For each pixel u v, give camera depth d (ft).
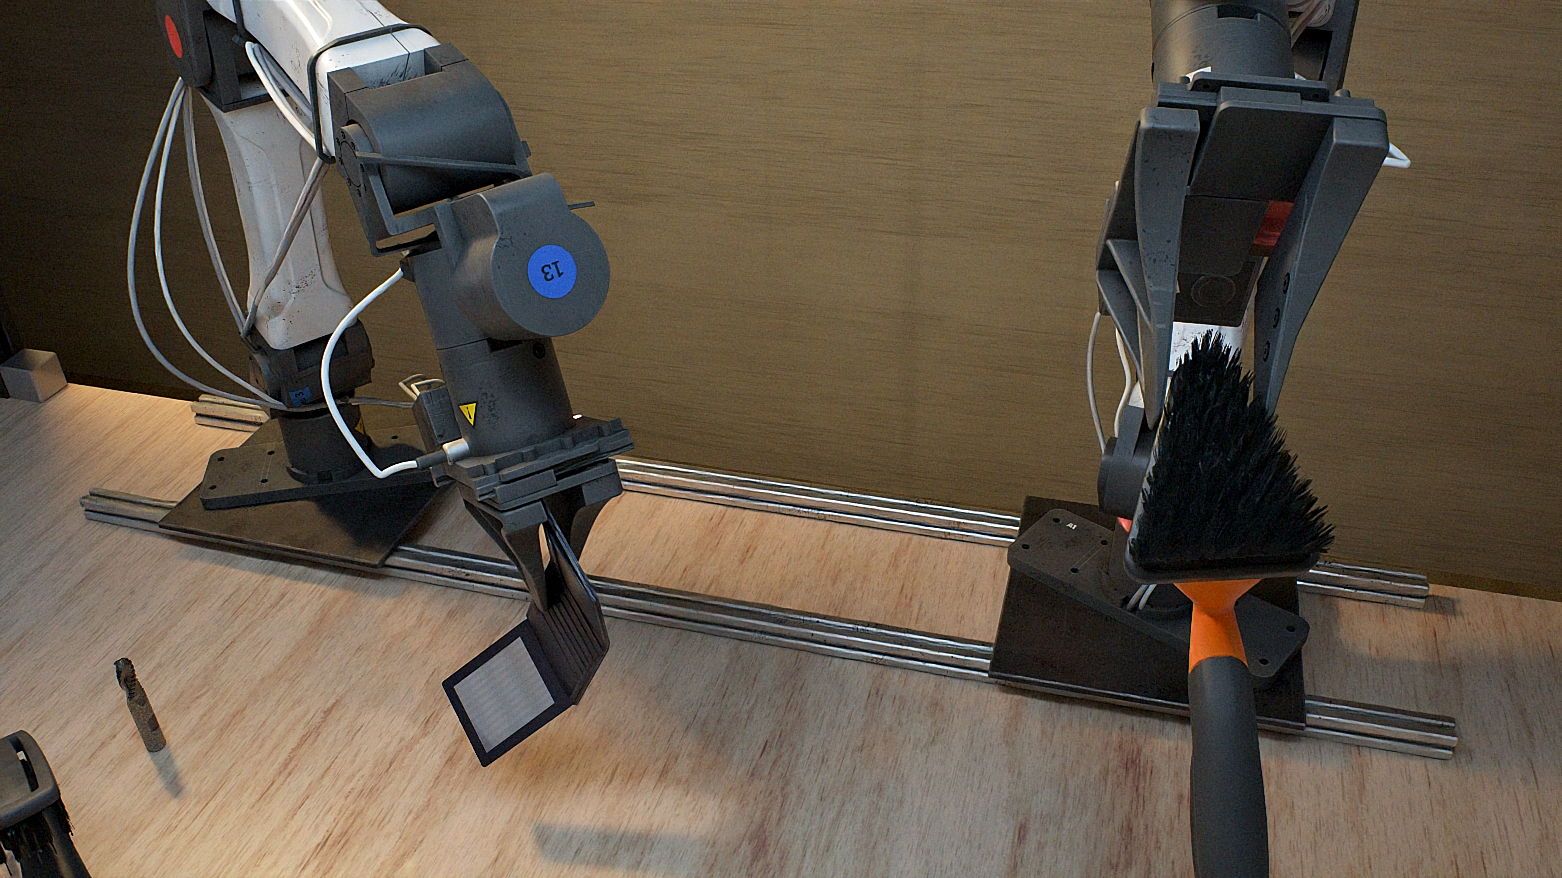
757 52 6.543
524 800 2.570
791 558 3.181
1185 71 1.679
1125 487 2.576
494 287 1.814
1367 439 6.760
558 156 7.199
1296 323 1.602
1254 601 2.821
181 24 2.437
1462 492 6.768
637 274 7.482
